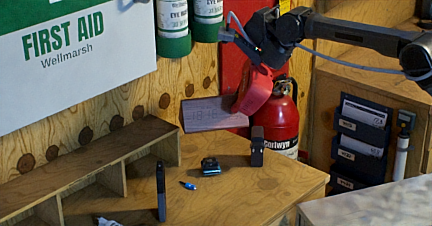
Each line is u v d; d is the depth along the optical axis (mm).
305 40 2108
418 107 1978
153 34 1413
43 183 1423
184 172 1651
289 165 1670
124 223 1476
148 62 1428
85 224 1476
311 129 2287
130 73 1400
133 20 1359
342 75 2124
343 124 2152
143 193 1575
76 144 1544
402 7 2495
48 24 1212
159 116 1722
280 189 1579
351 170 2238
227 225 1463
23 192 1395
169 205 1532
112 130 1614
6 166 1419
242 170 1654
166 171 1656
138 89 1635
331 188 2331
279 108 1902
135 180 1624
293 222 1578
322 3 2090
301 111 2225
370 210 1497
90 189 1594
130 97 1624
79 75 1301
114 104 1592
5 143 1399
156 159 1706
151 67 1439
